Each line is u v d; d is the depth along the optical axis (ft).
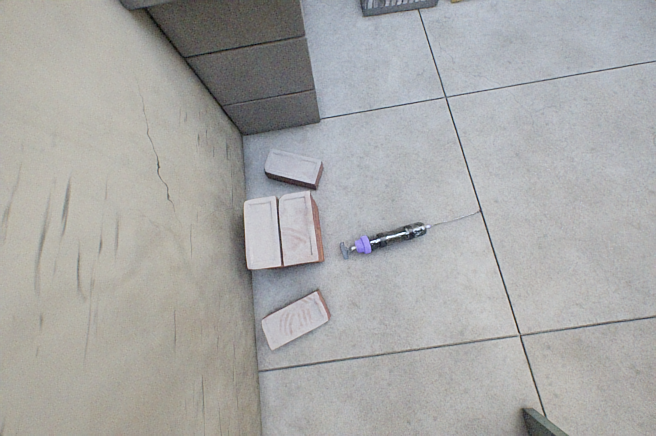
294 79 2.503
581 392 2.413
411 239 2.880
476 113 3.204
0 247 0.794
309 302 2.571
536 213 2.849
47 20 1.050
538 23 3.468
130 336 1.204
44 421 0.834
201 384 1.677
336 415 2.513
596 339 2.510
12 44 0.912
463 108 3.235
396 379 2.552
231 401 2.020
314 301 2.570
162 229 1.540
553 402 2.410
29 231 0.875
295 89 2.644
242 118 2.991
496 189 2.949
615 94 3.130
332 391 2.567
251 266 2.201
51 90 1.022
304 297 2.581
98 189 1.159
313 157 3.220
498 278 2.712
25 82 0.934
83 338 0.994
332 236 2.954
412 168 3.087
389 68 3.464
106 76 1.304
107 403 1.047
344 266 2.861
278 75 2.421
